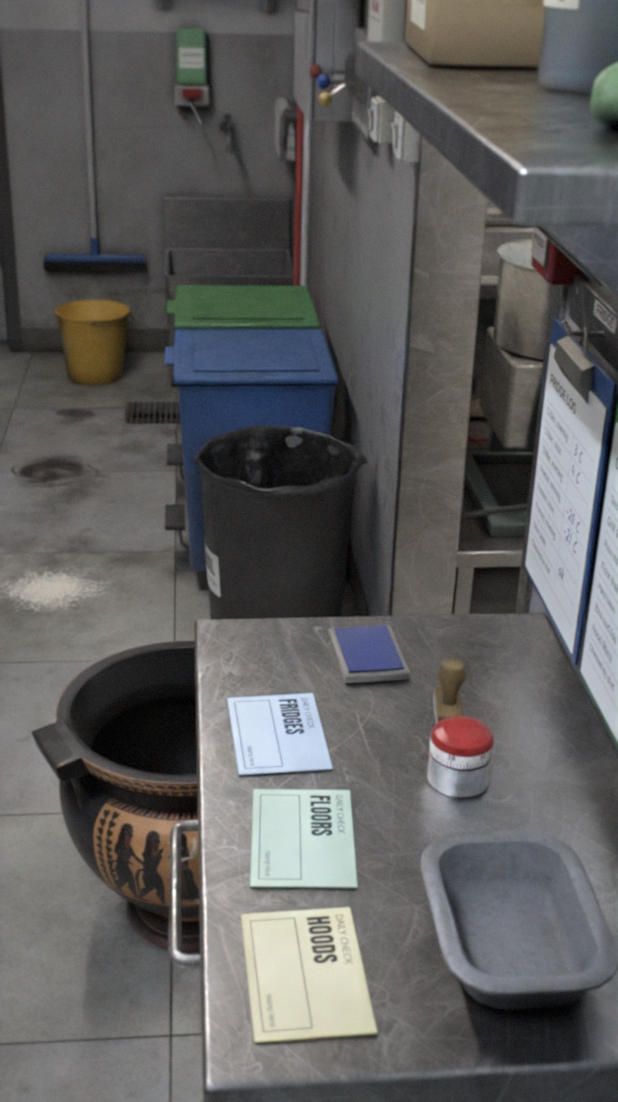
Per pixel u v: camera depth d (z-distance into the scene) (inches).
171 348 135.74
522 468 128.90
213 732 53.23
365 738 53.16
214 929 42.97
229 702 55.09
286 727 53.52
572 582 54.43
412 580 110.11
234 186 201.88
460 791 49.49
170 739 97.62
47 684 121.32
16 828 102.35
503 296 113.03
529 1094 38.53
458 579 113.45
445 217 96.46
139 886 83.58
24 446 174.18
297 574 117.37
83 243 203.74
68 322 192.38
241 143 199.07
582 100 36.22
